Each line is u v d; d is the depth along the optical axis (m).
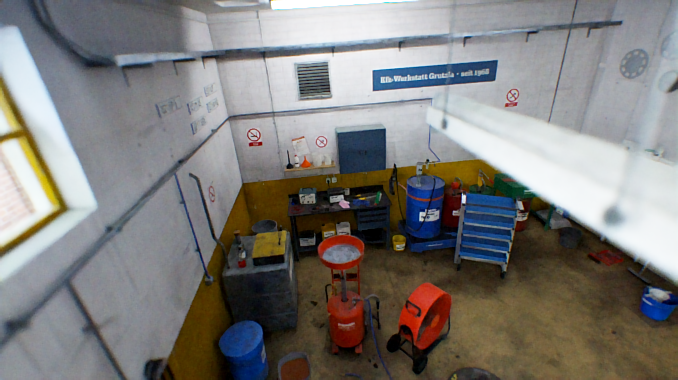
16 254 1.278
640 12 4.101
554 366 3.178
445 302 3.508
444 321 3.509
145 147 2.182
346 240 3.245
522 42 4.505
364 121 4.752
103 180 1.713
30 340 1.202
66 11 1.571
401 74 4.513
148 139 2.233
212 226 3.154
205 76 3.673
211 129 3.688
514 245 5.008
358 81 4.492
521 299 3.996
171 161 2.559
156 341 2.063
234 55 4.179
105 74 1.827
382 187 5.235
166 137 2.515
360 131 4.503
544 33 4.484
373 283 4.438
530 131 1.118
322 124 4.702
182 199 2.630
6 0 1.252
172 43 2.828
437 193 4.646
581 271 4.379
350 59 4.355
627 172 0.708
